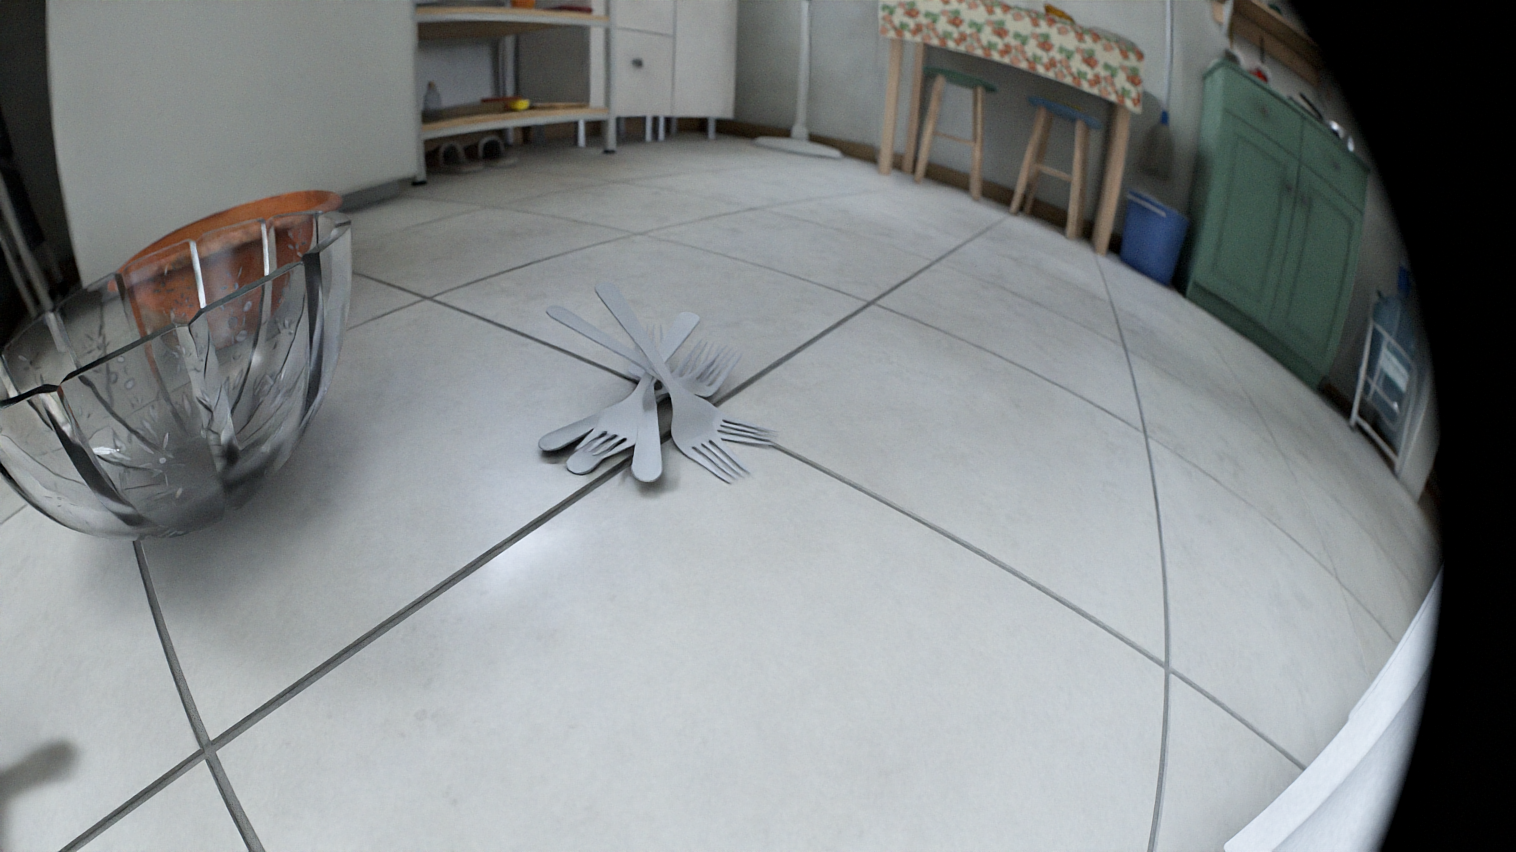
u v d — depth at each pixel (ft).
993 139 5.435
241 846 0.516
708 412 1.193
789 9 6.296
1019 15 3.433
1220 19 1.895
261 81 2.271
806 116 7.138
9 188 1.708
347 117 2.783
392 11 2.580
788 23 6.445
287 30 2.201
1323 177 1.444
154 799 0.534
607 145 5.055
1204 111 2.833
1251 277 2.880
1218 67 2.111
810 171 4.923
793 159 5.749
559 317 1.173
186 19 1.725
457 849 0.551
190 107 2.042
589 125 6.821
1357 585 0.673
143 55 1.661
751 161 5.123
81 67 1.413
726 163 4.804
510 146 5.949
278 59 2.268
